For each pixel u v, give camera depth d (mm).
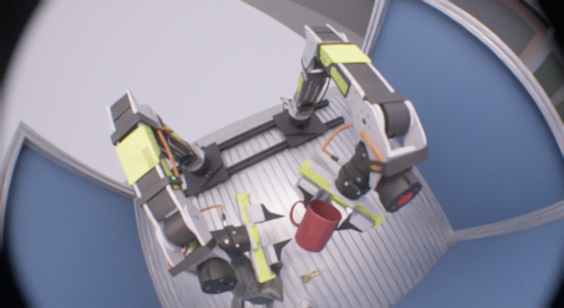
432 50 363
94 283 219
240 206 340
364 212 284
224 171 646
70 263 170
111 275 302
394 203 190
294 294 494
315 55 292
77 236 239
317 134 712
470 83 297
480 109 300
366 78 211
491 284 177
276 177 686
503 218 282
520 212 209
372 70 222
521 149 192
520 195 210
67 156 262
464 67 291
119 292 292
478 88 278
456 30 245
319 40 257
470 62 263
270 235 583
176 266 184
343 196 276
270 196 643
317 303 478
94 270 246
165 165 232
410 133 193
